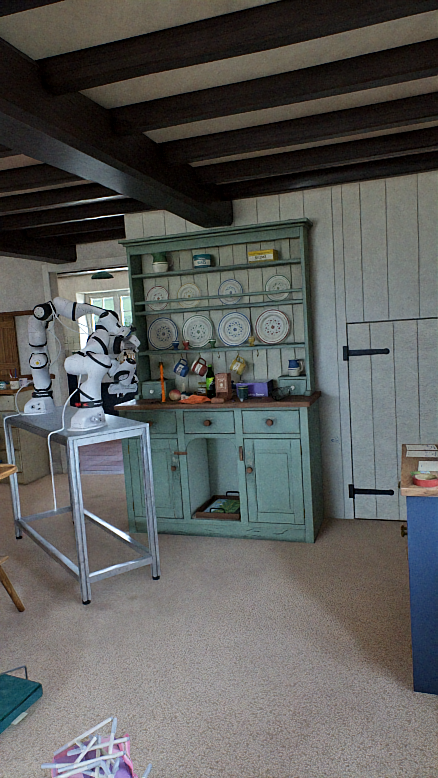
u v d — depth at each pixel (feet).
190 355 13.335
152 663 7.790
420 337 11.765
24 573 11.020
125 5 5.160
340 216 11.934
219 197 11.753
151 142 8.610
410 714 6.514
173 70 6.489
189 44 5.544
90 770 4.115
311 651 7.819
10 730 6.707
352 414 12.400
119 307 29.081
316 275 12.243
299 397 11.752
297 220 11.463
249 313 12.762
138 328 13.172
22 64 5.779
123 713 6.839
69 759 4.303
